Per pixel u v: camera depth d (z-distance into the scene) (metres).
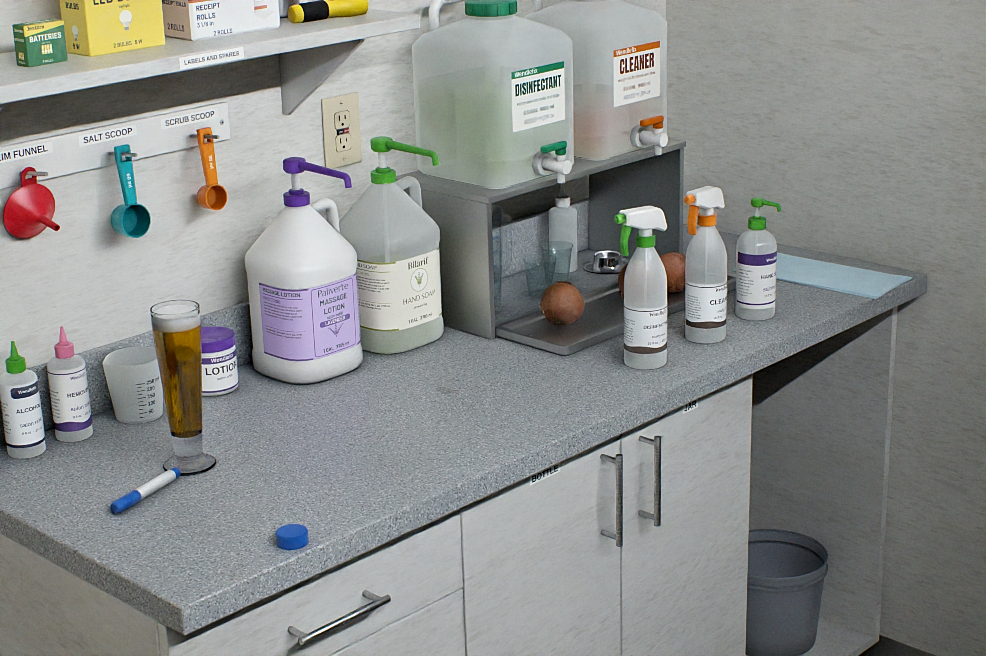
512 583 2.412
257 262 2.570
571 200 3.263
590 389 2.541
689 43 3.336
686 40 3.339
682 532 2.710
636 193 3.150
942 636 3.264
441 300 2.837
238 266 2.688
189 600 1.928
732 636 2.892
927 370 3.134
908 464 3.218
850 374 3.216
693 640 2.802
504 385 2.568
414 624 2.274
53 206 2.381
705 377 2.594
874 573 3.296
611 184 3.189
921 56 2.976
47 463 2.326
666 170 3.084
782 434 3.372
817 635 3.345
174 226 2.578
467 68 2.693
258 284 2.584
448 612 2.321
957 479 3.148
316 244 2.557
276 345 2.590
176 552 2.048
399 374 2.628
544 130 2.770
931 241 3.057
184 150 2.562
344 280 2.590
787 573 3.393
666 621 2.730
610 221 3.215
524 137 2.737
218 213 2.636
